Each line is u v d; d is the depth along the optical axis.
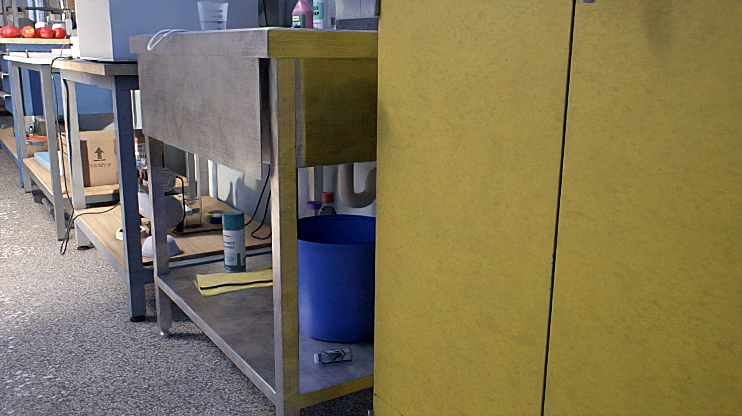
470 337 0.971
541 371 0.858
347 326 1.497
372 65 1.251
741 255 0.623
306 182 2.383
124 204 2.015
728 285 0.637
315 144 1.225
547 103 0.798
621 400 0.757
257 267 2.027
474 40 0.892
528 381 0.880
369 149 1.294
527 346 0.874
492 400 0.945
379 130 1.108
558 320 0.823
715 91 0.626
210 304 1.727
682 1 0.643
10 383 1.715
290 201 1.182
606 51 0.721
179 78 1.507
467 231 0.949
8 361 1.835
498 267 0.903
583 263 0.780
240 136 1.243
